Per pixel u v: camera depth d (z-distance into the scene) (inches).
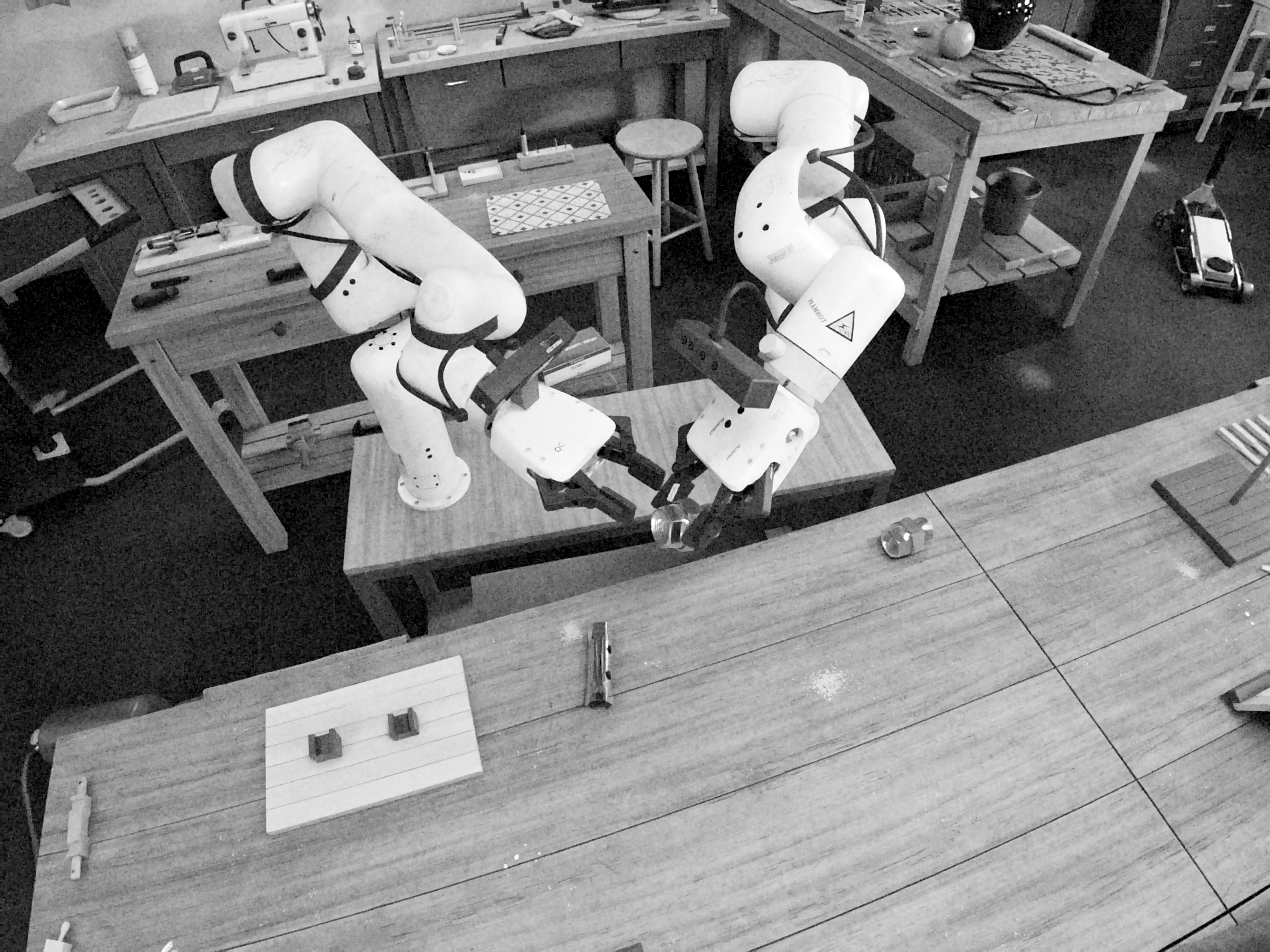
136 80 96.79
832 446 50.89
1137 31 134.36
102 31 94.04
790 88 31.25
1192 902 26.20
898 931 26.39
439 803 30.28
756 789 30.38
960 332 101.57
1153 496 40.39
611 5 103.57
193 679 68.32
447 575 76.21
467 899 27.66
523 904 27.52
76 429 93.89
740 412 26.60
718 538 66.25
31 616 73.39
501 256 61.62
